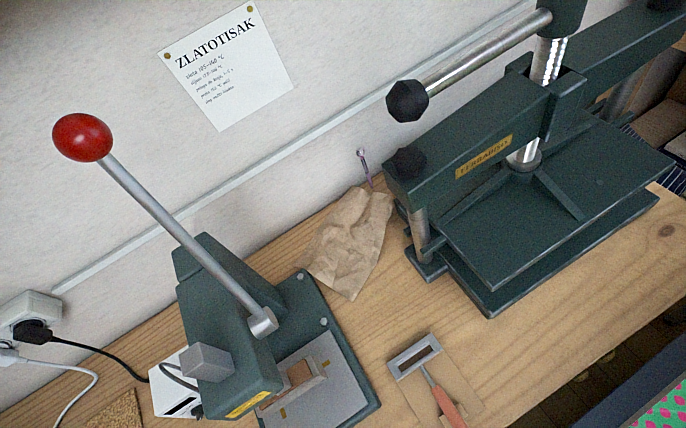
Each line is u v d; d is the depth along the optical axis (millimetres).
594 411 901
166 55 462
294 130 652
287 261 790
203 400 371
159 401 564
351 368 600
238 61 515
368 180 802
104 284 678
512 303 584
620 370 1113
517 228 546
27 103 426
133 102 484
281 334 665
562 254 594
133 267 685
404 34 627
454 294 654
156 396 570
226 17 468
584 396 1101
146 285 736
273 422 578
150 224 636
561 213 541
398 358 594
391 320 659
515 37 353
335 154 748
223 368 359
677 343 931
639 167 547
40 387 790
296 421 570
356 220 796
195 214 671
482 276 522
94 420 699
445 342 614
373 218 742
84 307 693
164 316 798
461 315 631
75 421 717
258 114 592
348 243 771
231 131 589
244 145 620
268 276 782
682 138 1167
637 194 615
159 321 794
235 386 370
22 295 596
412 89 331
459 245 556
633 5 477
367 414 563
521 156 553
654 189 661
